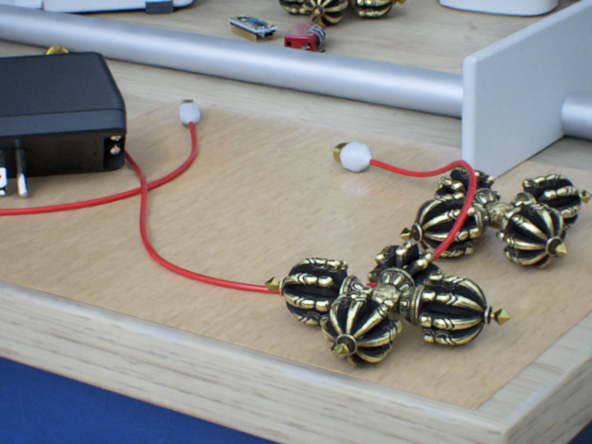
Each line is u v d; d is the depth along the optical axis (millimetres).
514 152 886
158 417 801
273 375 673
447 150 922
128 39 1098
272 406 678
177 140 949
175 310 722
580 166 894
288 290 698
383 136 948
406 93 984
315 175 887
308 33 1124
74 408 834
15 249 794
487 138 855
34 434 859
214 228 815
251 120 982
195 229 815
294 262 772
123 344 717
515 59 866
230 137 952
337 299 663
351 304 653
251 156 919
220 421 699
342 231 808
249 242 797
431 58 1108
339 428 661
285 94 1035
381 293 684
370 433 653
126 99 1032
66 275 762
